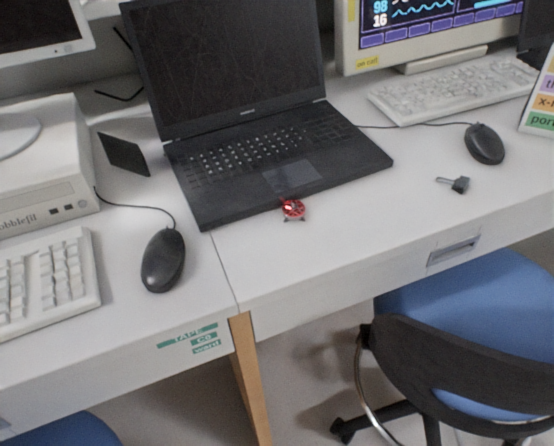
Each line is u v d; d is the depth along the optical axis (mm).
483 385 549
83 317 562
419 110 846
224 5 758
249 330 642
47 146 701
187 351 619
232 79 814
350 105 919
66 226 691
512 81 916
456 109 857
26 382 507
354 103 924
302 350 1360
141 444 1182
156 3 716
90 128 908
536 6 971
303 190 695
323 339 1384
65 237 639
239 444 1168
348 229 652
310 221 669
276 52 827
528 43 1010
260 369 1322
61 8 616
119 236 668
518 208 688
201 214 663
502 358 484
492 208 668
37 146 703
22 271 594
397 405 1102
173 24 738
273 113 868
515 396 537
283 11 802
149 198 731
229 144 798
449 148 787
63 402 585
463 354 519
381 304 806
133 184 761
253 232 658
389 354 713
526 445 890
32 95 1035
